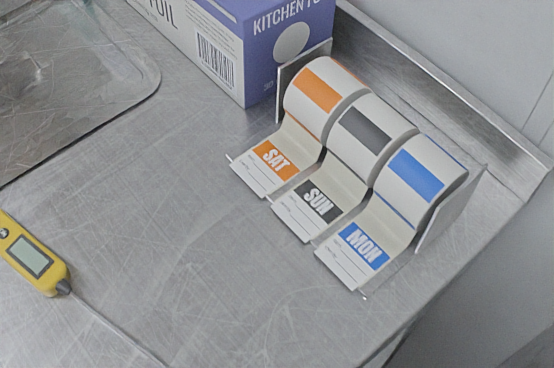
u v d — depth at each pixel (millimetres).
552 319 656
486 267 718
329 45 553
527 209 596
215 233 523
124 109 598
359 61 642
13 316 471
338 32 642
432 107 585
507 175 546
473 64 548
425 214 473
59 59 642
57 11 692
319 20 580
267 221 531
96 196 542
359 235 519
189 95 615
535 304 670
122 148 575
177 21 613
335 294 492
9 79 624
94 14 686
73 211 532
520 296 688
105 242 515
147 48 657
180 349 462
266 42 546
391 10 600
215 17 537
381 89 626
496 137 531
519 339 739
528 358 520
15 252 482
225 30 536
